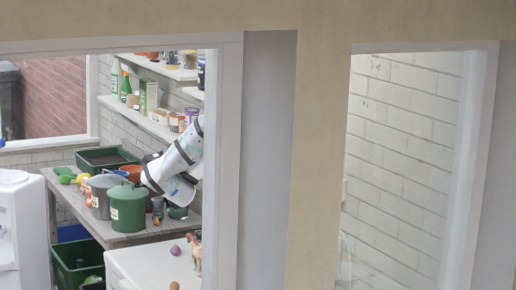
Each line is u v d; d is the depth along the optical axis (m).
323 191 1.523
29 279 3.986
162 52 3.872
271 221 1.550
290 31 1.420
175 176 2.861
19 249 3.866
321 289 1.587
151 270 3.201
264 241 1.583
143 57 3.955
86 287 3.979
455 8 1.598
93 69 5.034
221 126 1.594
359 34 1.476
